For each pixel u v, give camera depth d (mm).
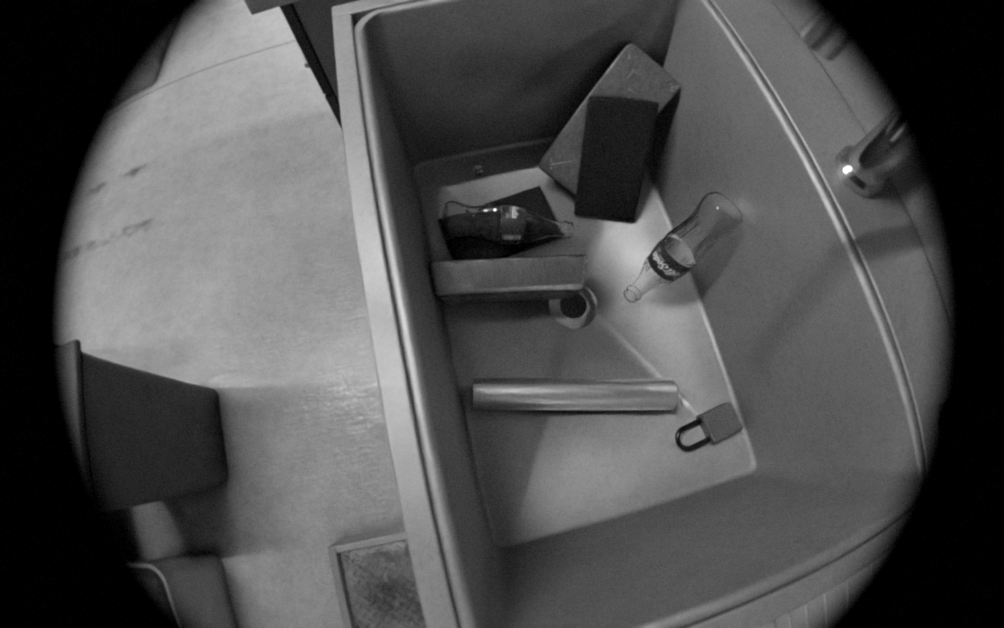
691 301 541
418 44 401
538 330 529
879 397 287
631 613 243
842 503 298
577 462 485
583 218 573
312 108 1393
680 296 543
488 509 470
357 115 321
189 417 957
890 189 311
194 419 976
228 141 1358
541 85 500
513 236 512
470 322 531
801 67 347
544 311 536
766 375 434
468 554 264
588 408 474
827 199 305
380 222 298
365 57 340
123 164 1344
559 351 521
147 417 806
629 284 547
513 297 500
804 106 332
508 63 454
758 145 364
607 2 397
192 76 1458
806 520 295
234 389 1124
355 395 1124
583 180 533
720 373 515
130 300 1194
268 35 1509
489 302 538
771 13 369
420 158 583
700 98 429
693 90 437
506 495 475
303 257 1235
